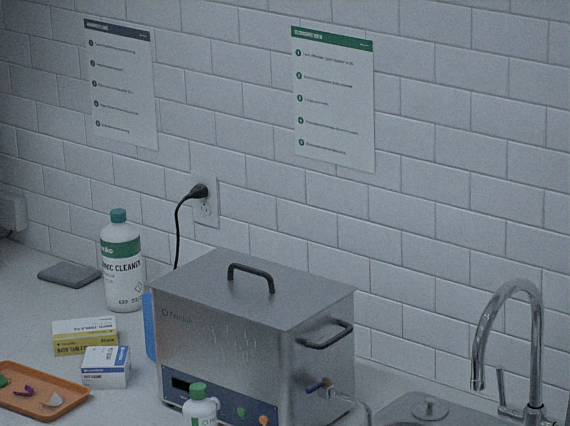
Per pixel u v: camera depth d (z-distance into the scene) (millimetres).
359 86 3034
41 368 3266
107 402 3128
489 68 2840
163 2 3287
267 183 3271
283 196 3255
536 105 2806
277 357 2852
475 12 2821
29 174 3739
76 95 3547
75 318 3468
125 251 3424
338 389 2989
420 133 2984
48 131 3646
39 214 3764
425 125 2970
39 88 3617
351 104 3061
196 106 3328
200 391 2852
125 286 3454
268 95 3190
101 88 3484
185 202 3440
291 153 3202
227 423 2994
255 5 3134
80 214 3671
